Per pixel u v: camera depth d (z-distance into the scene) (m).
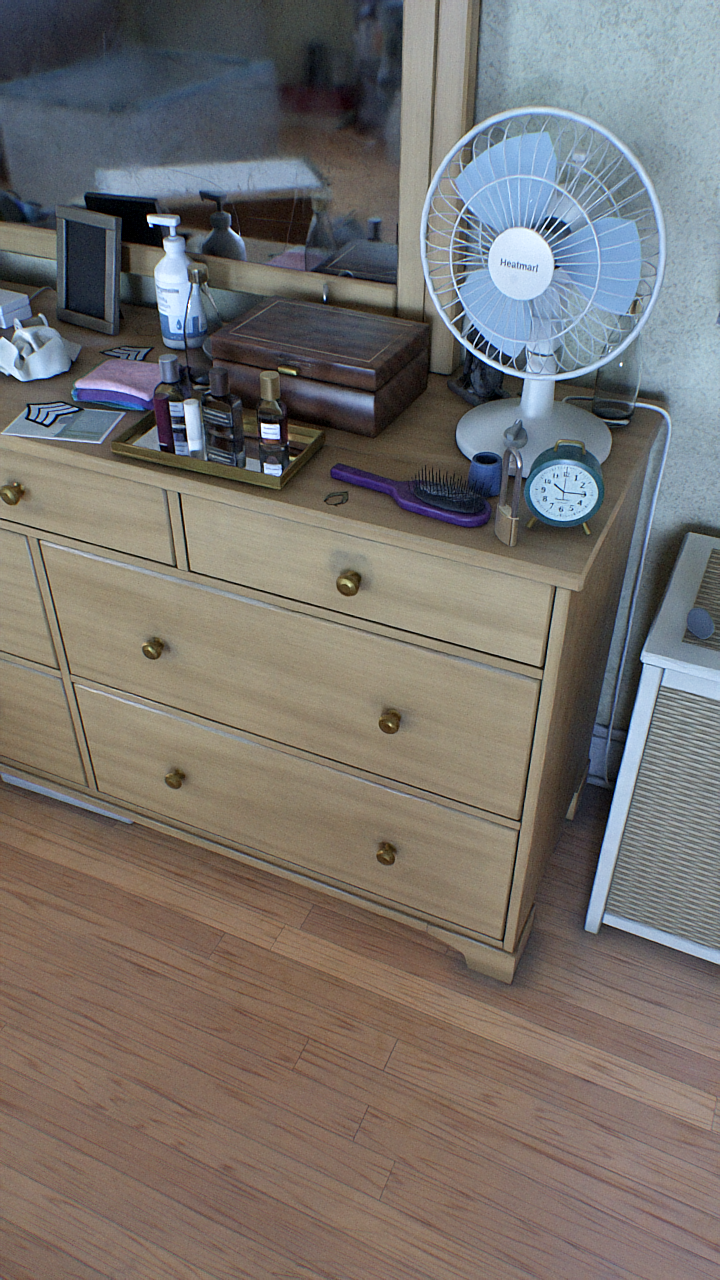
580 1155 1.432
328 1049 1.554
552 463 1.136
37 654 1.672
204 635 1.468
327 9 1.326
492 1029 1.581
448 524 1.208
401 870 1.597
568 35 1.293
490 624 1.232
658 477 1.502
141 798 1.795
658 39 1.255
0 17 1.526
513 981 1.647
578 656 1.379
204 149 1.510
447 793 1.445
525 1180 1.405
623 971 1.663
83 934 1.715
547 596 1.173
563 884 1.800
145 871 1.819
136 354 1.600
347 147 1.418
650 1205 1.382
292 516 1.247
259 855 1.745
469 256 1.509
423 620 1.274
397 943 1.702
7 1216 1.369
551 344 1.261
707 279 1.390
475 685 1.301
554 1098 1.496
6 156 1.663
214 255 1.606
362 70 1.351
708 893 1.560
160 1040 1.565
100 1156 1.429
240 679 1.491
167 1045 1.559
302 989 1.634
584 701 1.605
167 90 1.481
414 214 1.424
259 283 1.592
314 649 1.388
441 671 1.312
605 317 1.477
